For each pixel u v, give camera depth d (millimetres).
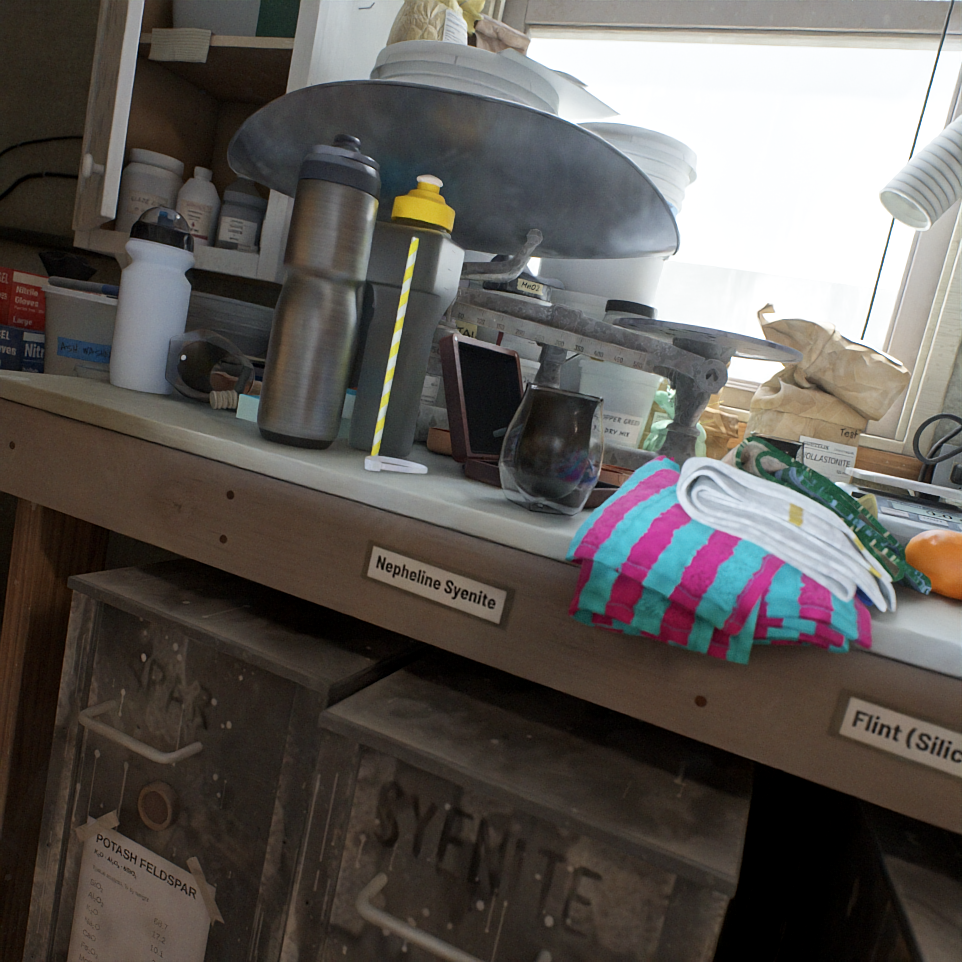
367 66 1342
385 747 512
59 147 1828
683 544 482
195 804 654
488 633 565
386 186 851
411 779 519
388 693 582
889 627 460
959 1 1148
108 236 1393
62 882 724
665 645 516
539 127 778
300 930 552
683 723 514
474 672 660
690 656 510
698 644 459
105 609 685
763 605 460
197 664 645
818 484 566
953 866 501
